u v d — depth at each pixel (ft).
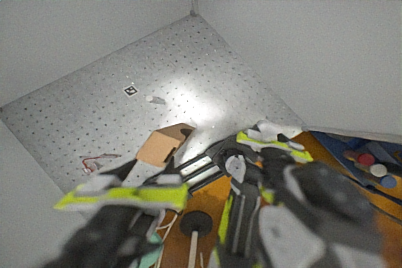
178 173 0.569
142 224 0.829
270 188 0.513
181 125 1.211
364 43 0.568
